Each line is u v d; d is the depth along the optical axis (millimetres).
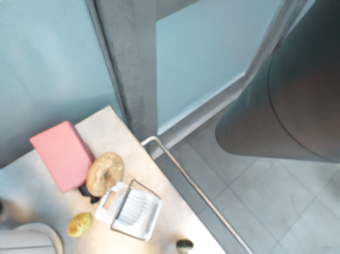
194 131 1492
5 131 1338
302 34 53
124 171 492
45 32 1945
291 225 1214
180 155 1402
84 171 414
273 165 1386
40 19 2032
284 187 1318
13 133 1382
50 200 458
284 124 70
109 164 405
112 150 517
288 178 1347
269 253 1144
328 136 54
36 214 444
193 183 502
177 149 1422
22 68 1729
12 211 445
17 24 1988
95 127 546
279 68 65
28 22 2006
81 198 461
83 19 2049
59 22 2018
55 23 2009
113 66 535
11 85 1643
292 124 66
